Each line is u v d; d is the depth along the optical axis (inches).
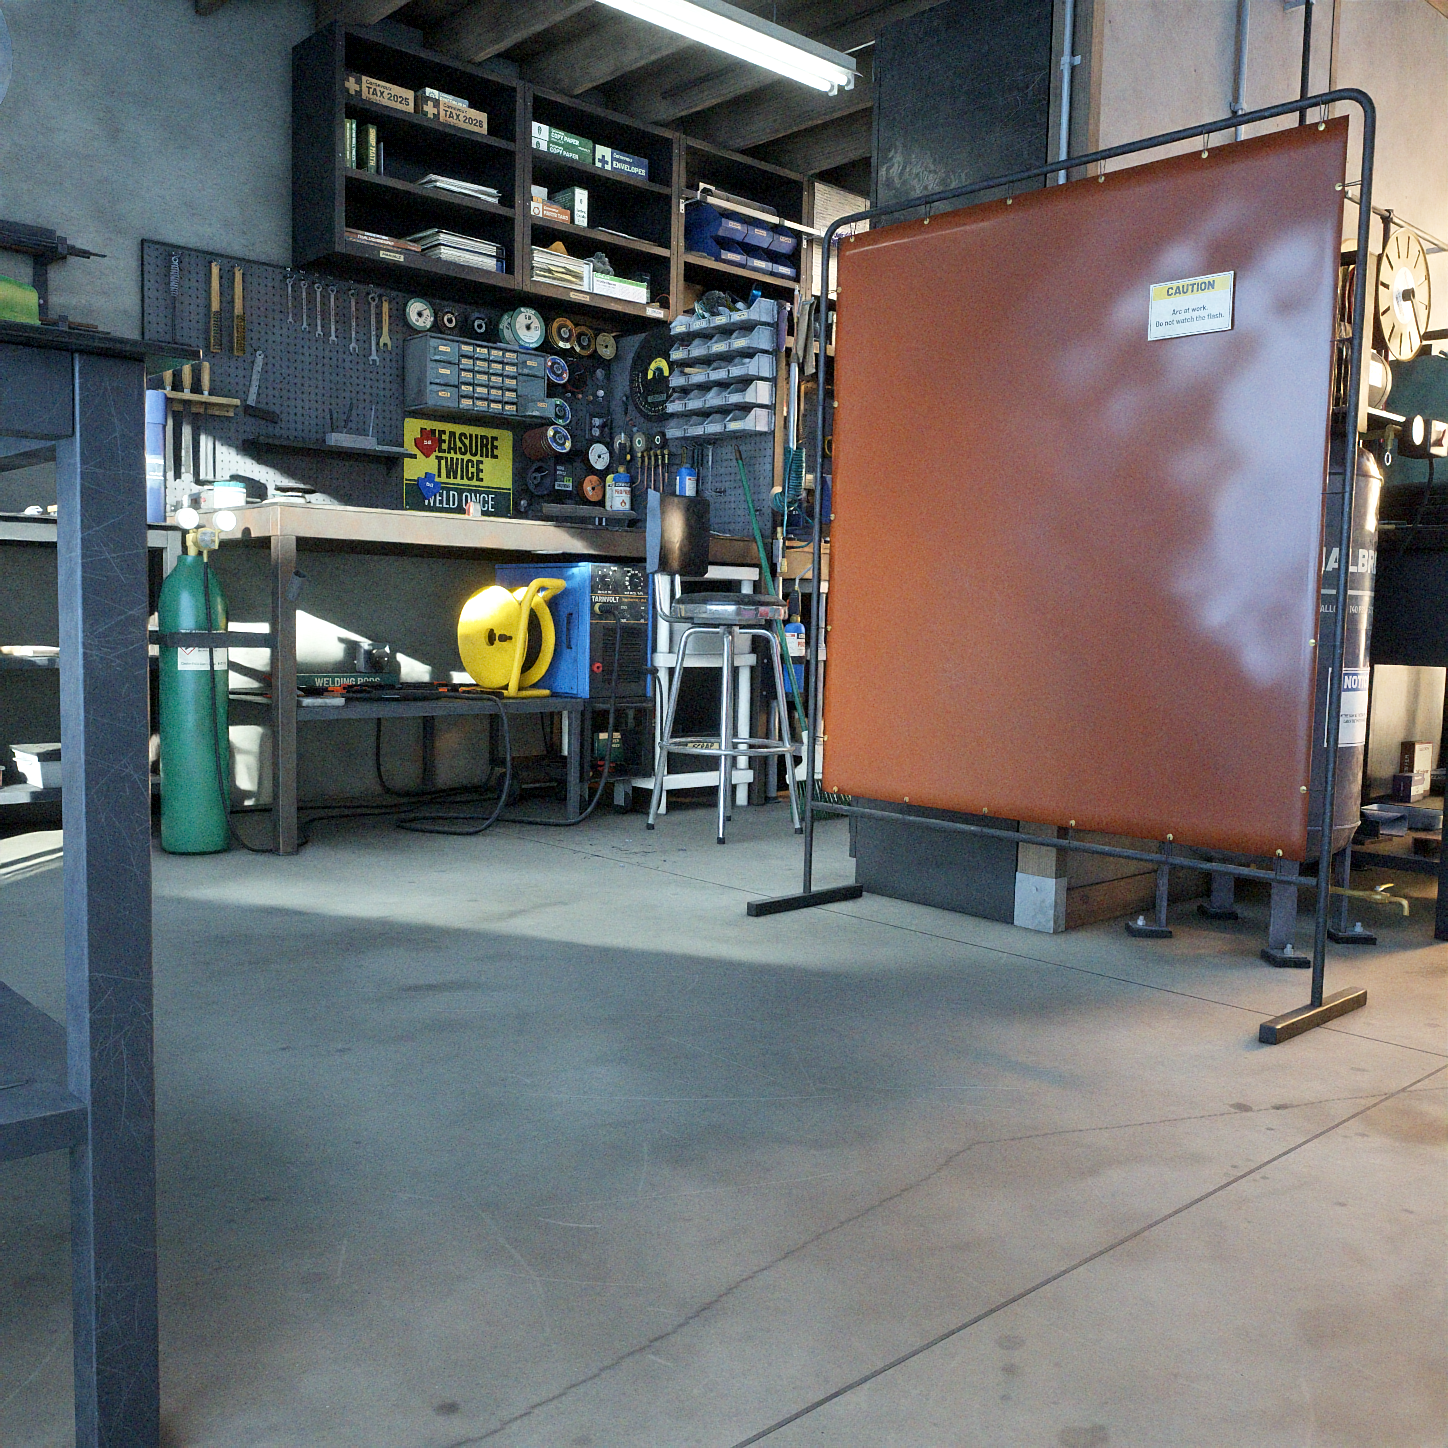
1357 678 109.78
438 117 180.48
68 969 40.82
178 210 170.03
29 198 158.57
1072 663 105.57
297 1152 66.67
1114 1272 56.27
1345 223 145.04
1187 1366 49.20
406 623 196.08
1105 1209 62.34
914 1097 76.47
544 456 204.80
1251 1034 89.79
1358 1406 46.86
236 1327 50.33
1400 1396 47.53
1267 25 130.71
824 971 103.38
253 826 164.81
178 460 171.76
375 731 194.14
